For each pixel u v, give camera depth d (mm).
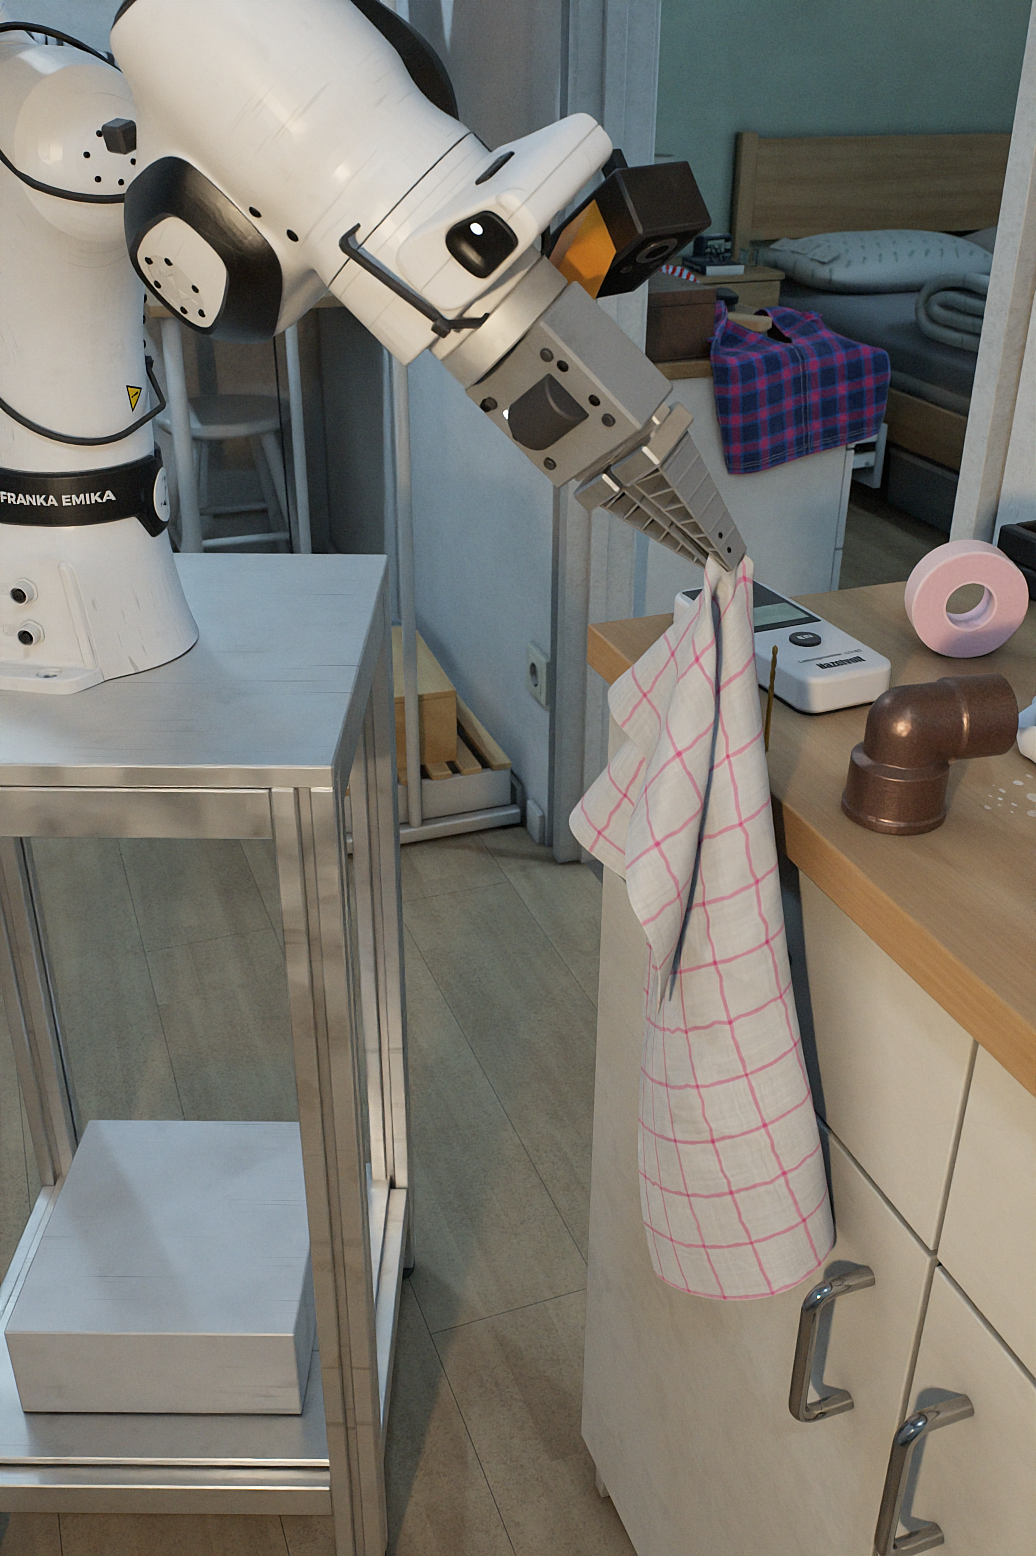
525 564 2262
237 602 1109
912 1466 733
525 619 2304
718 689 675
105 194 801
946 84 4605
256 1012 1984
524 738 2405
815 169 4528
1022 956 598
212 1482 1196
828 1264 786
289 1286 1238
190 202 598
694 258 4315
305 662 1007
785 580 2449
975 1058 630
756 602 892
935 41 4527
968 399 3637
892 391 3886
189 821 889
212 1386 1224
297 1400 1231
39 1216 1459
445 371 2491
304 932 925
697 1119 739
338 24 555
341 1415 1145
